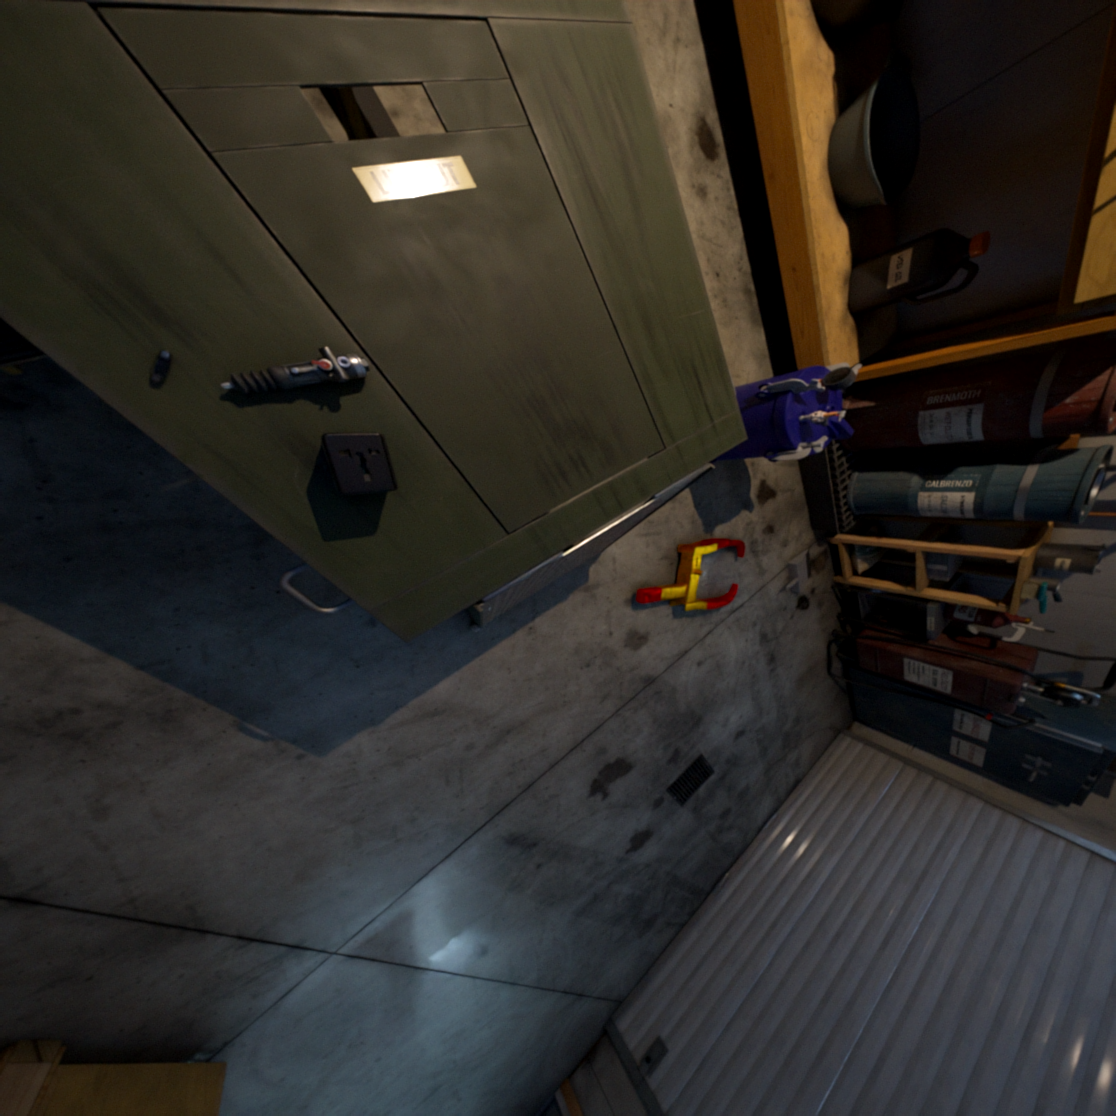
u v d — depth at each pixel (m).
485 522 0.446
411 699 1.041
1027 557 1.487
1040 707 2.050
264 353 0.310
